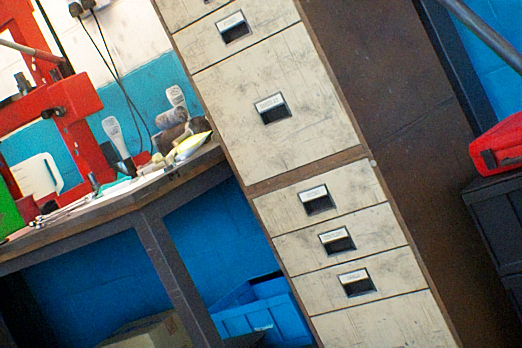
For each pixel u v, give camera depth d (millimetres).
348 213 2544
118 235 4029
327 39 2432
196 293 2594
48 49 3200
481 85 2857
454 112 2724
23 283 4362
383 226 2485
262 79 2536
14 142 4190
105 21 3666
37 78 3180
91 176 3056
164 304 4017
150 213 2561
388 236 2487
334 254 2598
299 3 2398
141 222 2555
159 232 2564
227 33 2575
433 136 2627
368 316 2609
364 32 2542
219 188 3637
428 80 2680
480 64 2904
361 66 2496
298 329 3098
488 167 2443
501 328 2606
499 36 2113
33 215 3198
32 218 3194
